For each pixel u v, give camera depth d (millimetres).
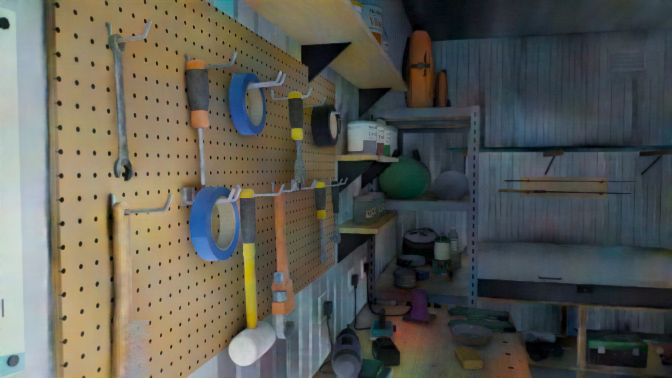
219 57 885
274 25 1205
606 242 4463
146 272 687
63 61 540
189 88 762
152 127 696
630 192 4399
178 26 757
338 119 1604
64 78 542
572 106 4483
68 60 547
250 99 982
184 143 777
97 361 596
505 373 1552
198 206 730
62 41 539
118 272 605
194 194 796
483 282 3792
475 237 2274
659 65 4303
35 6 534
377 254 2673
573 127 4493
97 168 593
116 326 603
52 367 562
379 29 1615
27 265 528
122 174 636
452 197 2404
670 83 4293
